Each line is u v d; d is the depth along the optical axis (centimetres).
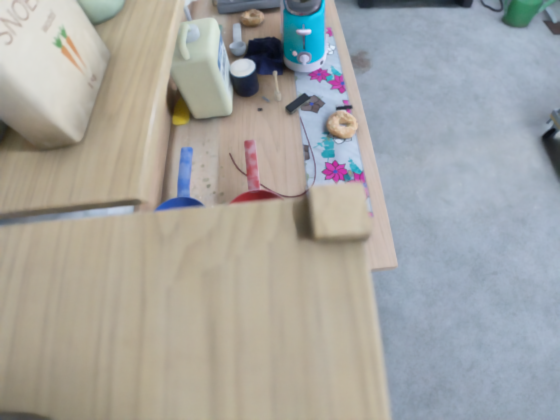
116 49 39.1
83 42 31.8
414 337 141.3
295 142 85.0
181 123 89.9
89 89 33.2
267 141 85.9
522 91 198.4
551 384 124.3
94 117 33.9
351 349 14.9
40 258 18.4
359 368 14.5
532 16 218.3
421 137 187.5
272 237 17.7
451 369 133.5
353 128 82.5
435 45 222.3
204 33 72.4
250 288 16.6
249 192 69.4
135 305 16.7
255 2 108.5
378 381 14.2
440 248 158.0
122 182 29.7
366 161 80.8
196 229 18.3
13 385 15.1
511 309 141.4
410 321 144.5
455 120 191.2
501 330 137.9
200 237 18.1
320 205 17.2
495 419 121.7
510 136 183.2
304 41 89.9
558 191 164.8
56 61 27.3
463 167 176.6
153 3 43.3
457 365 133.9
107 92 35.5
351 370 14.5
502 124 187.5
